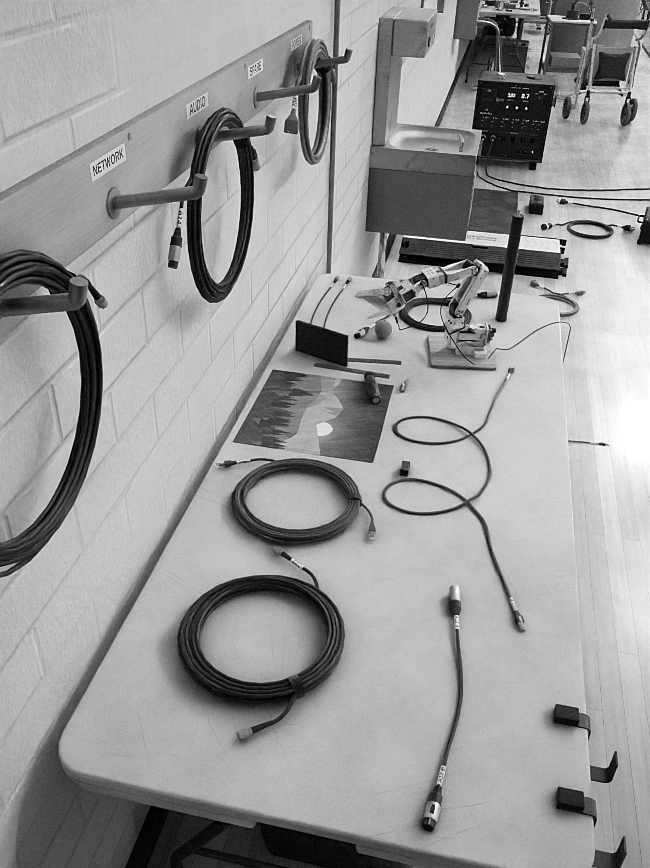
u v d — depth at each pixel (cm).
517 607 140.1
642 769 196.6
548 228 510.2
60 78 97.7
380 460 175.1
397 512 160.6
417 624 136.2
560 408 194.7
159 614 136.6
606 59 721.5
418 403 194.9
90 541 125.0
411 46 326.0
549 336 226.2
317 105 236.9
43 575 111.5
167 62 127.9
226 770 112.9
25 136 92.2
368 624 136.0
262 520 157.5
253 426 184.6
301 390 198.4
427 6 495.8
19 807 114.3
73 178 100.7
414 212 360.4
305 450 177.3
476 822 107.5
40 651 113.8
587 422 325.4
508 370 207.9
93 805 141.8
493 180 595.4
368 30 303.4
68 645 122.6
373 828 106.5
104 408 123.2
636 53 721.6
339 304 240.0
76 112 102.6
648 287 439.5
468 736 118.4
